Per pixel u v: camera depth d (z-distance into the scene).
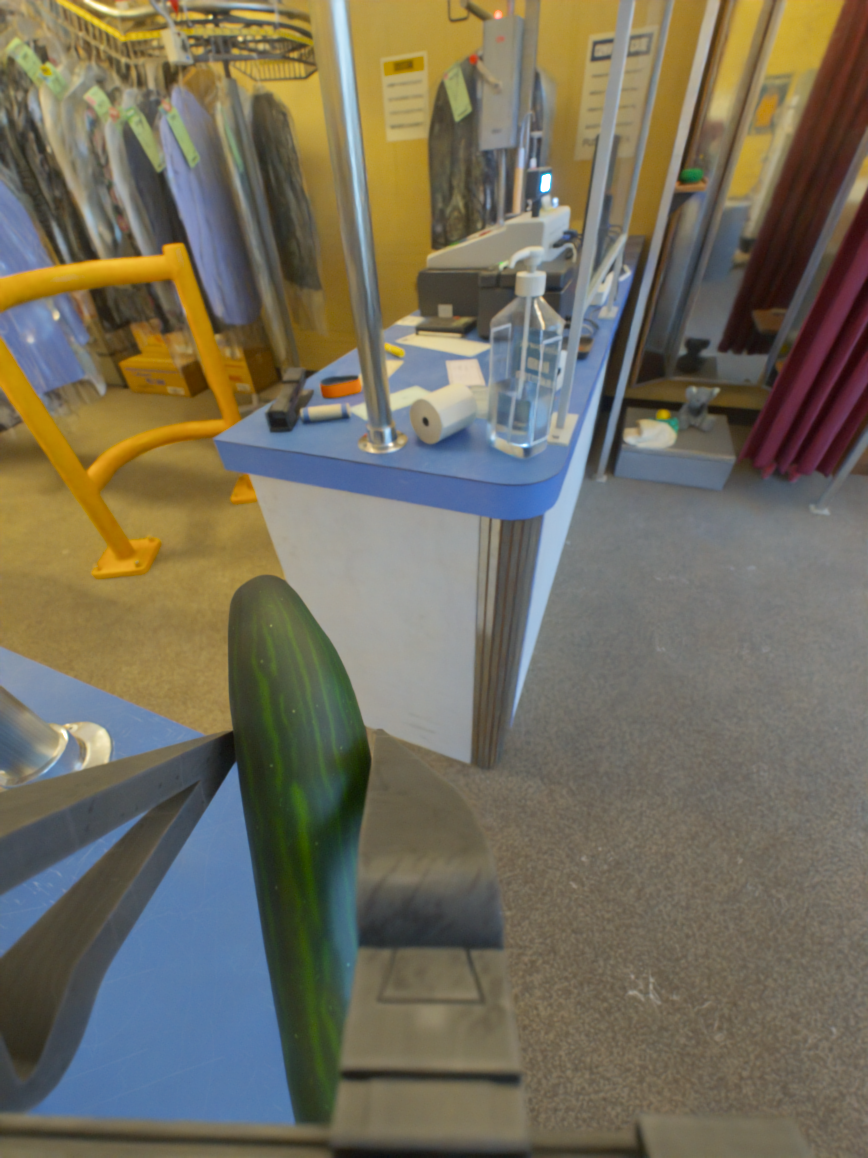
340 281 3.005
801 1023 0.849
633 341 1.856
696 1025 0.855
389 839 0.067
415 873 0.061
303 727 0.120
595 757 1.249
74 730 0.353
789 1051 0.823
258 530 2.145
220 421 2.132
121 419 3.278
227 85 1.878
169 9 1.503
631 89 1.977
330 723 0.124
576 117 2.100
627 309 2.507
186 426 2.119
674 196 1.631
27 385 1.493
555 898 1.017
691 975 0.908
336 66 0.425
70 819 0.082
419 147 2.391
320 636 0.141
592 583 1.754
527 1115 0.786
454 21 1.641
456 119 1.971
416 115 2.308
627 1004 0.883
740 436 2.560
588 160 2.179
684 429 2.288
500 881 1.047
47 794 0.086
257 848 0.113
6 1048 0.071
